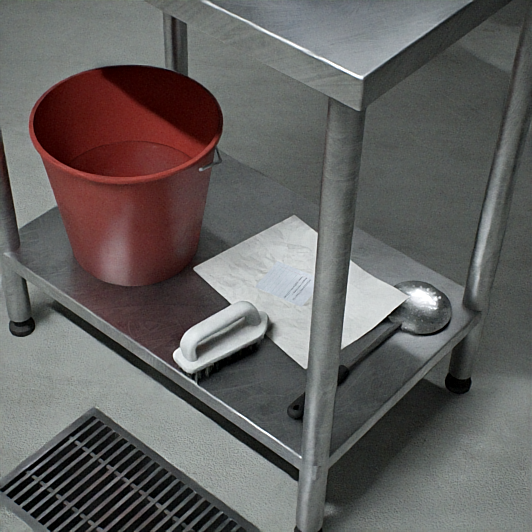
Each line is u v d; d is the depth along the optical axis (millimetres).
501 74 2663
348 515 1808
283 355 1771
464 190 2370
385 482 1854
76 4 2826
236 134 2484
